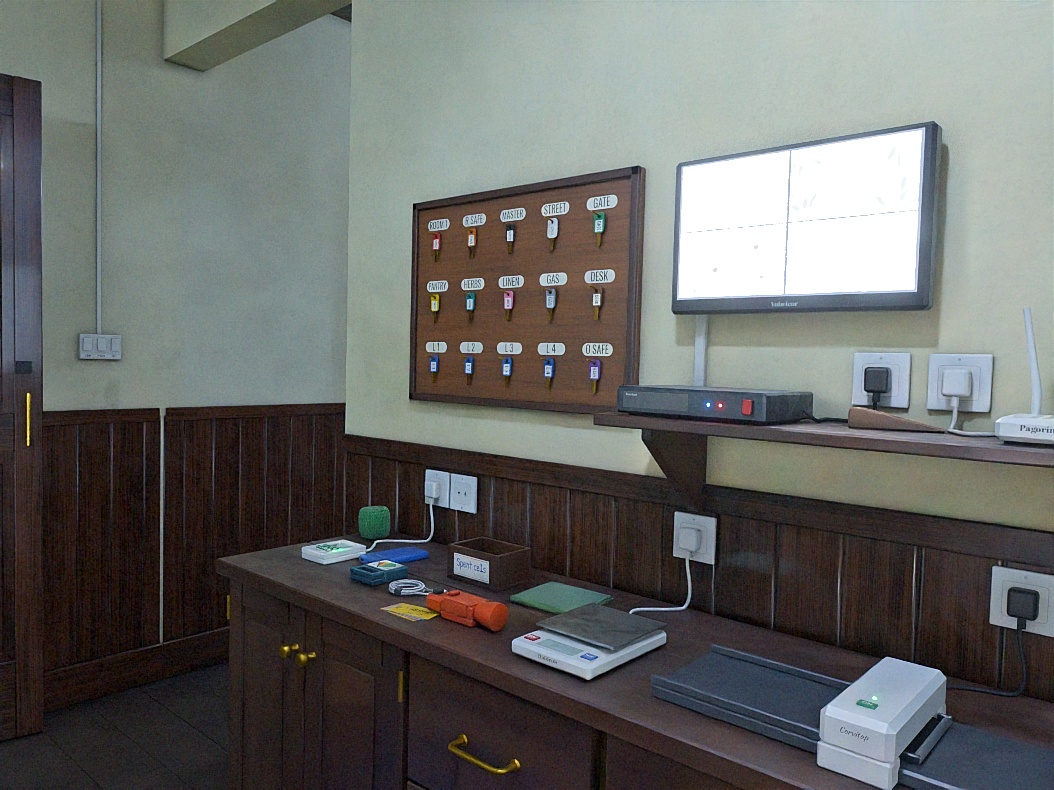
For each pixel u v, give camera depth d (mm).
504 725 1158
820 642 1295
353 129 2115
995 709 1042
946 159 1161
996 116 1118
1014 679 1112
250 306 3166
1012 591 1079
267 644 1600
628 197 1510
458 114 1845
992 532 1120
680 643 1255
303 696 1514
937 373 1167
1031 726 995
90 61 2680
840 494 1274
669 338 1479
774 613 1351
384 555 1693
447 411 1890
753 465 1372
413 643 1261
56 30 2598
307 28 3292
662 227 1485
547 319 1650
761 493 1351
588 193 1573
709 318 1423
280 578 1556
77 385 2703
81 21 2653
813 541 1300
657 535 1500
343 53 3430
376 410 2072
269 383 3247
